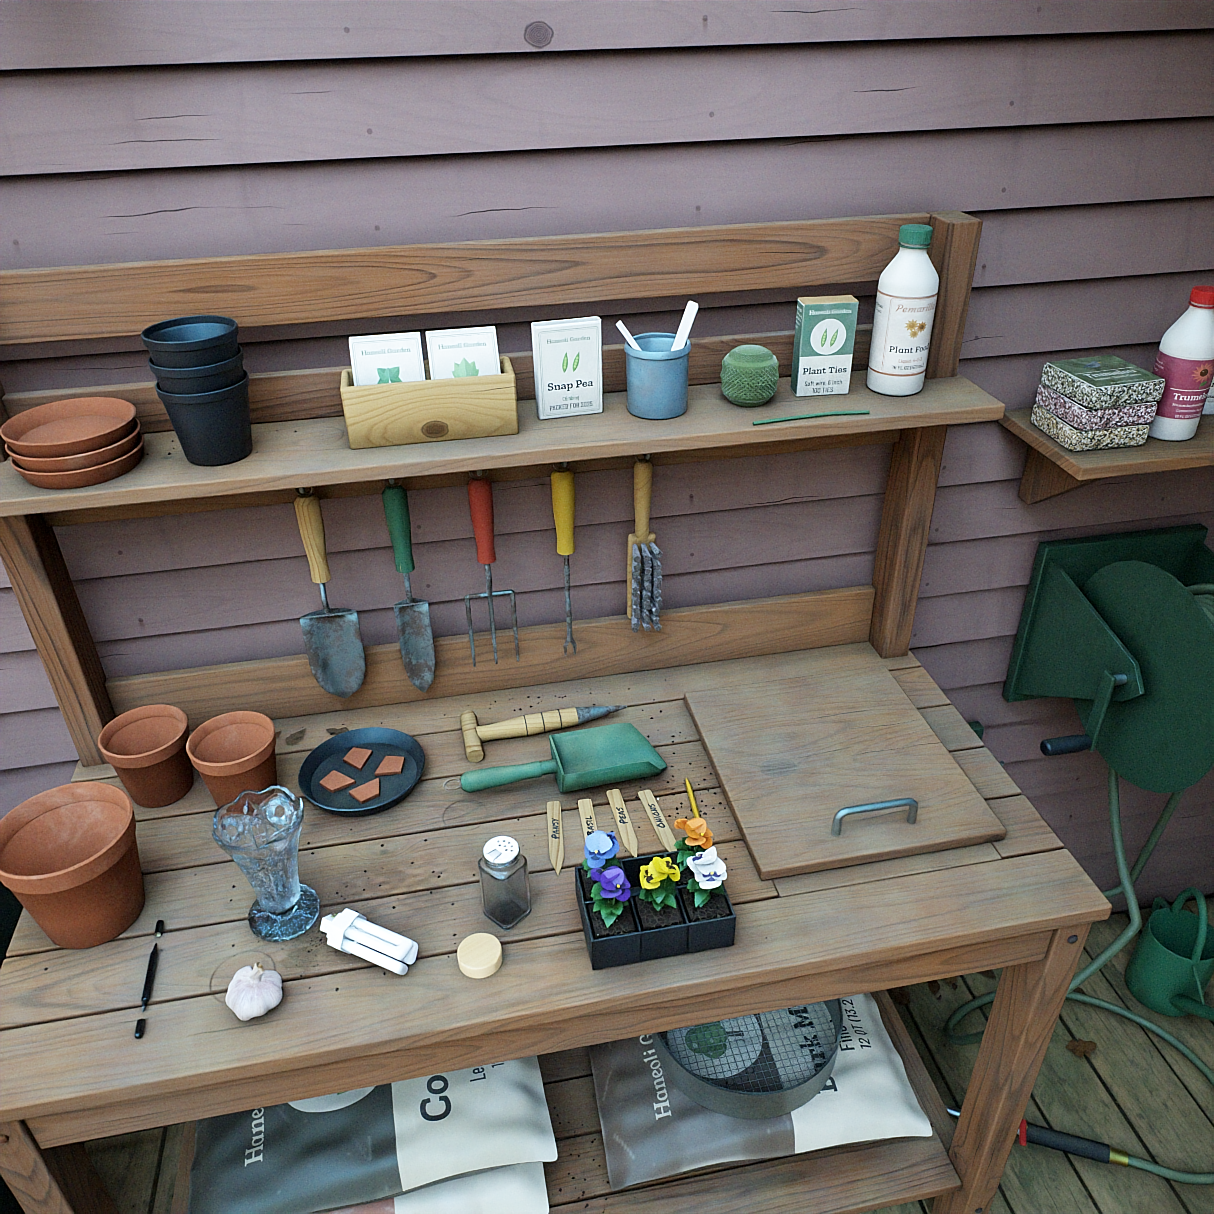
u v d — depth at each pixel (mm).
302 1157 1367
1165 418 1387
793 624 1584
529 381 1292
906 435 1419
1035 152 1326
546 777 1373
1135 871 2055
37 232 1146
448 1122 1408
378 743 1432
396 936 1102
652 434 1203
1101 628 1541
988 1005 2063
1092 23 1246
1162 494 1665
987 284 1401
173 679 1420
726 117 1223
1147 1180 1762
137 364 1249
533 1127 1426
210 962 1125
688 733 1446
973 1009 2045
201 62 1087
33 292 1126
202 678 1428
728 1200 1515
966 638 1741
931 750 1375
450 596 1498
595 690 1536
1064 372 1380
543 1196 1468
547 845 1266
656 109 1204
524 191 1227
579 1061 1712
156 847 1276
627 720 1474
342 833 1290
